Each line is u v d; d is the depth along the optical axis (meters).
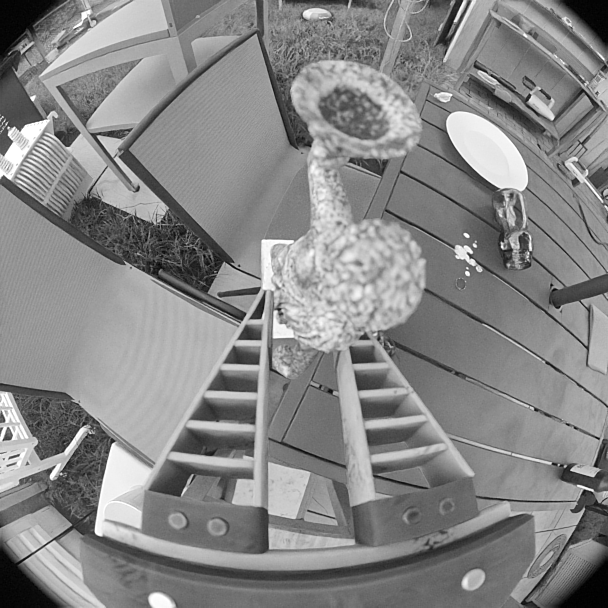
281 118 0.671
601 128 1.045
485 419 0.399
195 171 0.484
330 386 0.397
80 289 0.528
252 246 0.746
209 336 0.615
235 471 0.060
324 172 0.068
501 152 0.520
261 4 0.635
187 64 0.464
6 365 0.332
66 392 0.529
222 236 0.662
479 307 0.437
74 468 0.844
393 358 0.410
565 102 1.169
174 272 1.139
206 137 0.466
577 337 0.448
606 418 0.411
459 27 1.292
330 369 0.401
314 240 0.068
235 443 0.070
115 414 0.566
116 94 0.711
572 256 0.490
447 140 0.511
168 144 0.386
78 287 0.521
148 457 0.543
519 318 0.440
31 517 0.559
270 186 0.760
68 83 1.377
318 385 1.091
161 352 0.607
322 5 1.693
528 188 0.514
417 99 0.534
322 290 0.055
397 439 0.076
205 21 0.409
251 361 0.091
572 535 0.890
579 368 0.433
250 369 0.078
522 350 0.429
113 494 0.595
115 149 1.252
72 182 0.959
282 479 0.781
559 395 0.416
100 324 0.602
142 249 1.060
